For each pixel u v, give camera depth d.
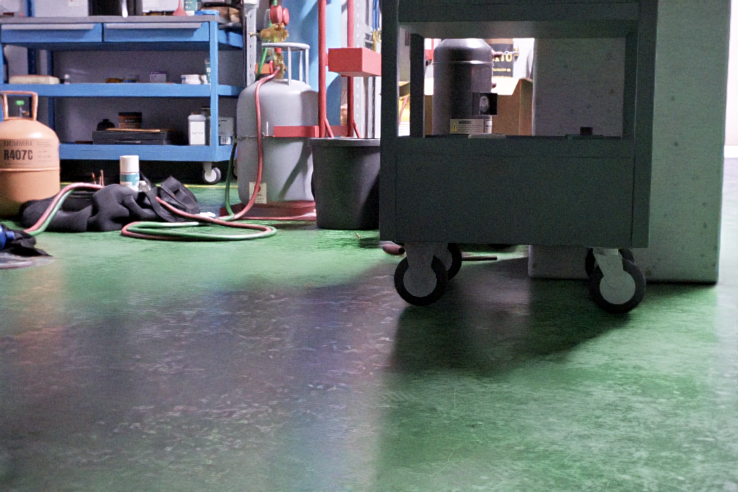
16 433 1.144
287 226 3.358
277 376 1.405
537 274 2.285
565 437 1.144
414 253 1.914
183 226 3.299
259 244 2.874
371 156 3.240
